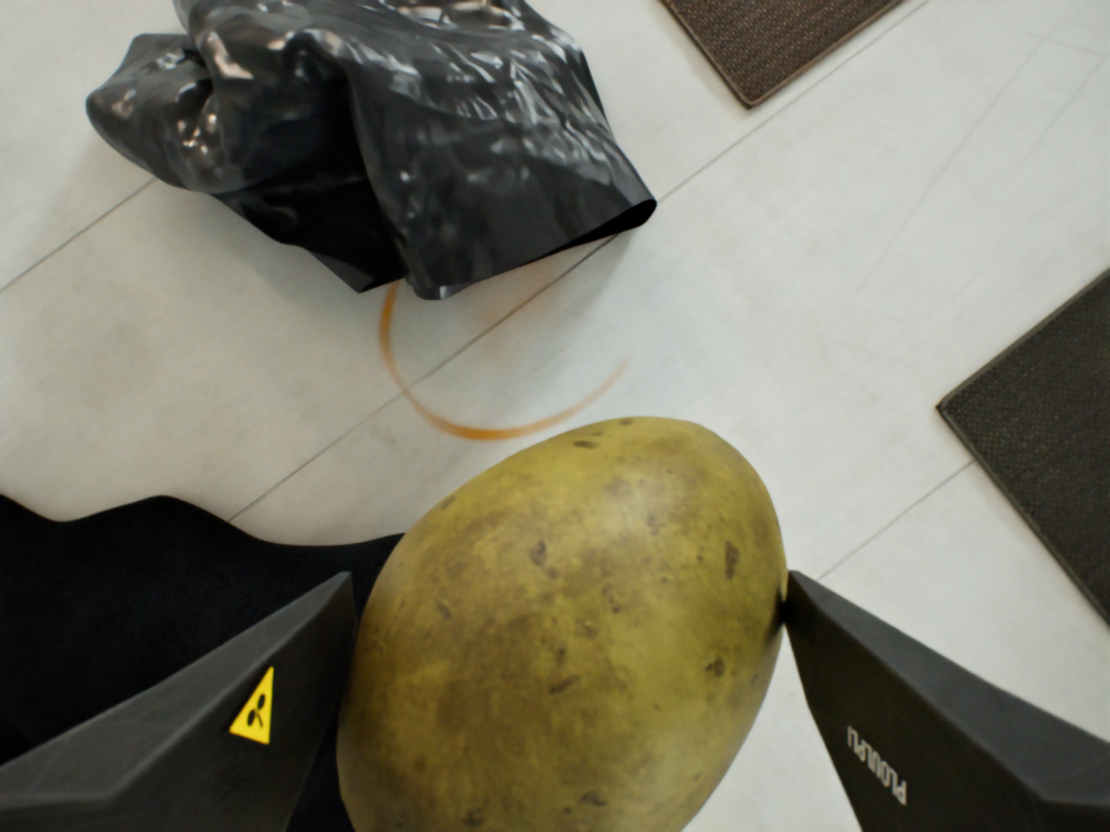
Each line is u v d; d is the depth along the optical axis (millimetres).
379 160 215
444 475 278
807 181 283
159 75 258
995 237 281
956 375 278
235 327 282
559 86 252
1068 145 283
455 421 279
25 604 253
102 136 256
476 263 234
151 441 279
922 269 281
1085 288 278
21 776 71
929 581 274
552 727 96
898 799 88
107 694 248
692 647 102
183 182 248
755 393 278
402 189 220
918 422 277
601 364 280
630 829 101
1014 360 276
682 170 284
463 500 121
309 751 106
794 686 272
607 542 105
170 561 262
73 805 63
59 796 68
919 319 280
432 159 217
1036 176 282
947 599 274
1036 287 280
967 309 280
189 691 86
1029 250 281
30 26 289
